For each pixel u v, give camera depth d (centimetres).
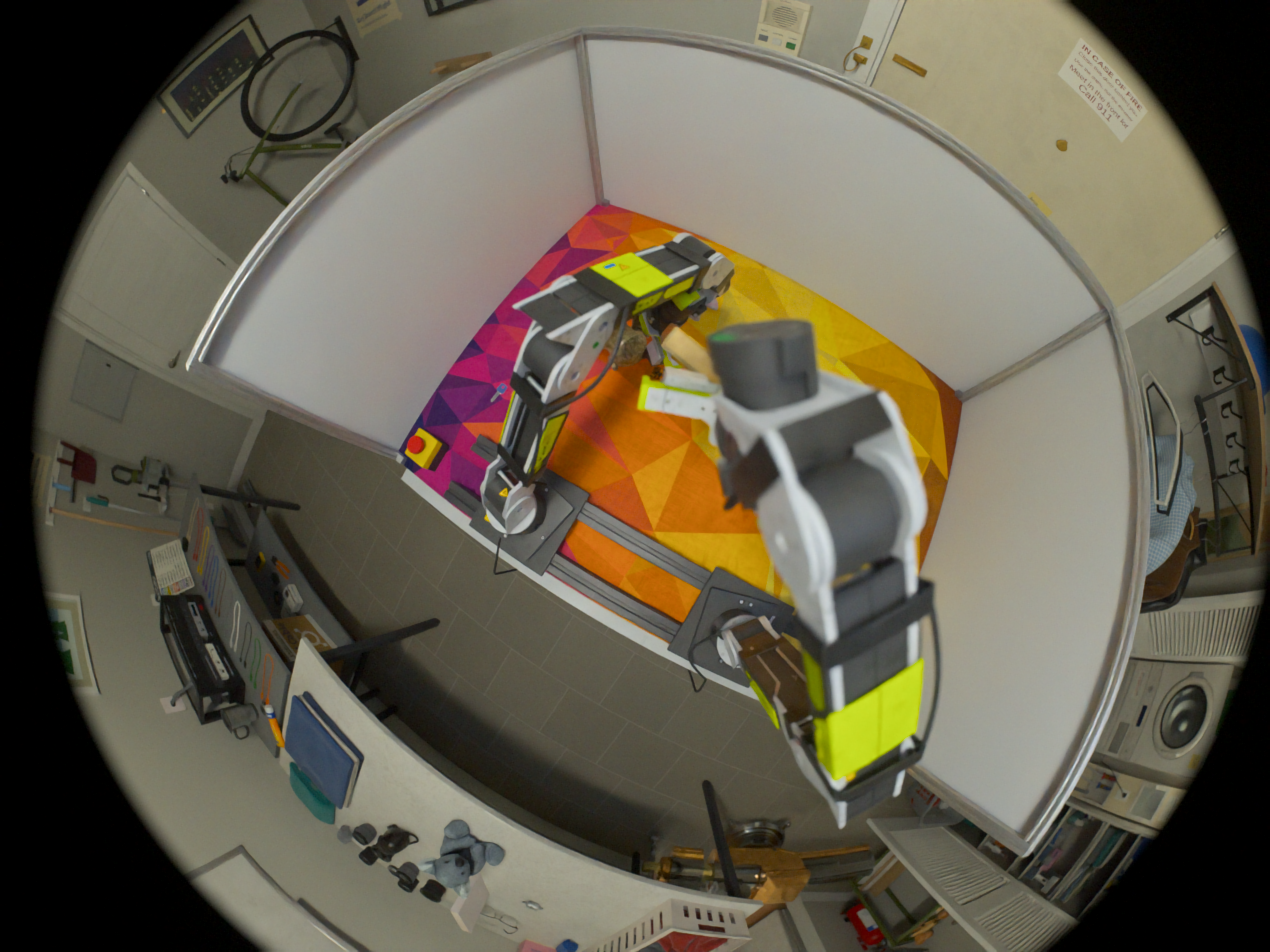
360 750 54.8
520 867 49.5
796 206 62.4
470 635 136.9
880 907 67.4
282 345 32.9
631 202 85.1
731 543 70.1
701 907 45.6
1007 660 32.8
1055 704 19.2
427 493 71.3
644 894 48.4
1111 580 19.0
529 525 58.1
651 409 29.1
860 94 29.9
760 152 53.7
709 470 73.0
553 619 139.9
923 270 56.5
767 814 118.3
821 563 13.5
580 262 83.8
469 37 50.4
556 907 45.3
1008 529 46.5
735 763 126.1
